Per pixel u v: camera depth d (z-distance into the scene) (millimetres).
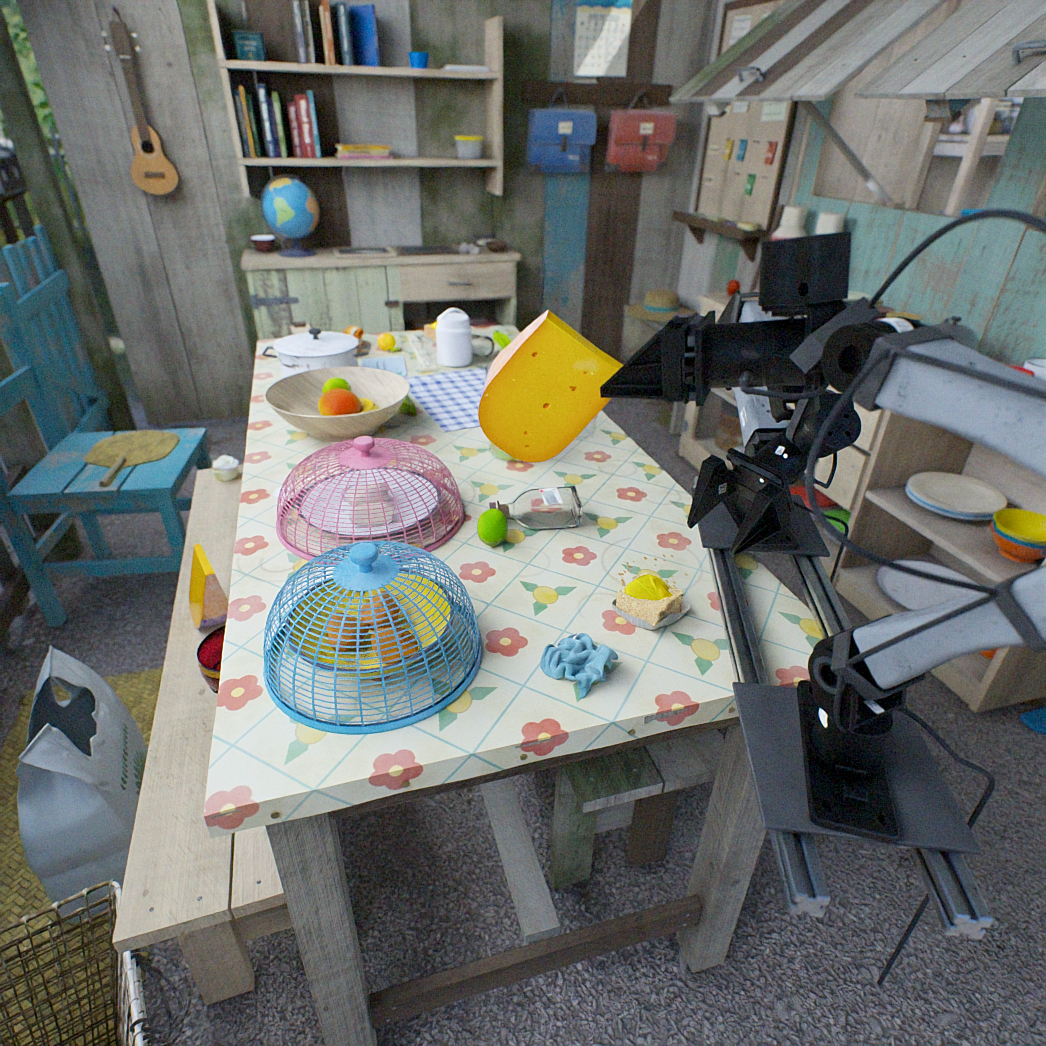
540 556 1080
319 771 725
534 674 853
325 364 1663
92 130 2722
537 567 1054
